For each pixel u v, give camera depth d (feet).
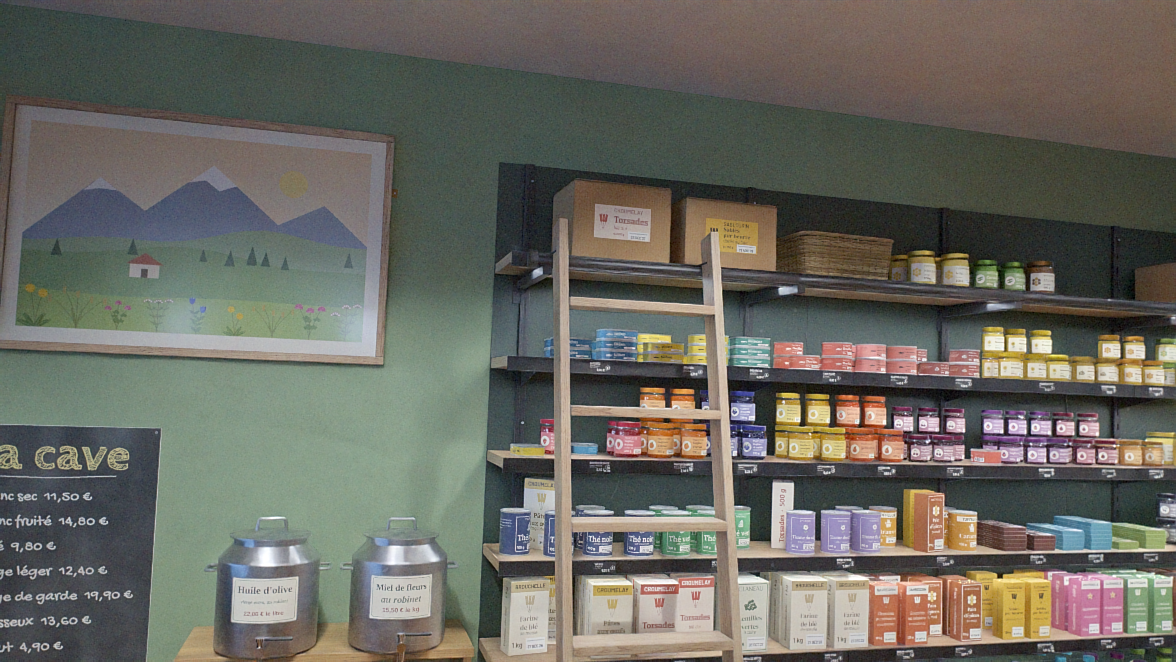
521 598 7.761
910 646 8.456
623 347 7.909
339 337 8.076
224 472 7.787
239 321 7.858
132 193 7.681
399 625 7.026
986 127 9.902
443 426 8.309
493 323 8.457
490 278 8.498
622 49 8.058
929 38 7.564
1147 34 7.312
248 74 8.012
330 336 8.056
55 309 7.477
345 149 8.176
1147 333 10.515
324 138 8.132
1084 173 10.423
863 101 9.204
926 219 9.787
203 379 7.781
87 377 7.540
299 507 7.936
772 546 8.615
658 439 7.971
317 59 8.178
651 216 8.064
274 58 8.078
